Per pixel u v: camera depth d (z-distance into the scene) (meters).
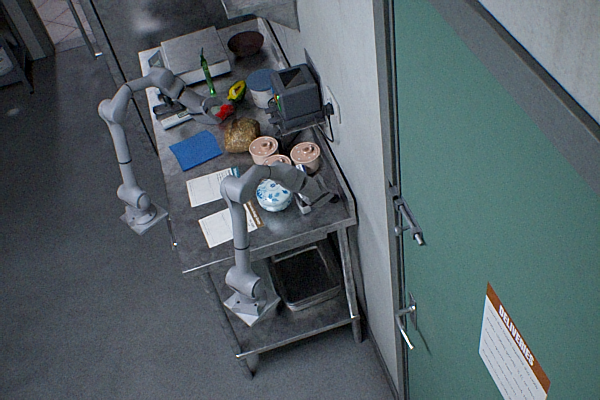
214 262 2.204
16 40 4.822
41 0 5.607
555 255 0.850
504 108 0.864
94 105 4.455
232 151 2.545
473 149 1.017
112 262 3.470
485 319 1.222
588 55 0.642
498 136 0.910
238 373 2.917
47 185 3.966
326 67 1.995
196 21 3.216
